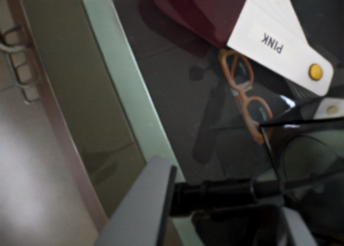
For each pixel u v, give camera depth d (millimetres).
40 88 702
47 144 1011
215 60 466
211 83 459
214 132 449
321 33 537
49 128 1021
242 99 450
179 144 431
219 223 84
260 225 86
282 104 491
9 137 976
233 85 449
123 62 221
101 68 216
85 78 211
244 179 96
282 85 496
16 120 991
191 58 455
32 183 976
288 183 91
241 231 81
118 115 215
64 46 210
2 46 306
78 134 204
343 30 556
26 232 944
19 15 545
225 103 461
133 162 213
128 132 215
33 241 946
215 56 467
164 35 448
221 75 465
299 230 89
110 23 222
